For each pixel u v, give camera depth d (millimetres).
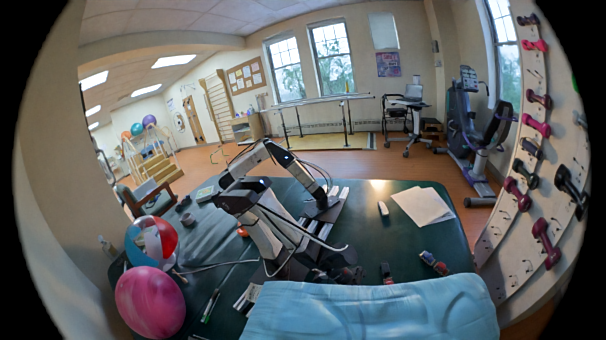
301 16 2761
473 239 883
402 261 553
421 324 139
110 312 410
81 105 469
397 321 158
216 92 4536
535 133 223
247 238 838
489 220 600
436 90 2572
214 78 4305
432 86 2572
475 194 1261
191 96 4954
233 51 3681
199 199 1244
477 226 958
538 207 214
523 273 197
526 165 302
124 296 252
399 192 919
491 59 1004
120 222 847
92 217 612
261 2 1912
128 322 213
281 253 524
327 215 839
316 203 882
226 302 523
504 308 221
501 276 353
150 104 5119
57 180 325
